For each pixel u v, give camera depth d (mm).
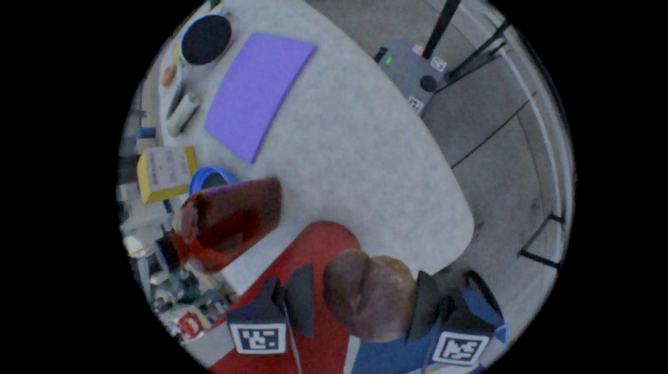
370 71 237
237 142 268
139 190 913
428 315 53
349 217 269
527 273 779
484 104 712
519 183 733
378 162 252
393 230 263
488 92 693
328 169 263
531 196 721
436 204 248
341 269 80
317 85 247
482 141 748
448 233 251
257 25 240
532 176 704
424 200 250
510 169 736
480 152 760
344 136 253
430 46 496
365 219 266
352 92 242
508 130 705
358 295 73
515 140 703
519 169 722
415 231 259
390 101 239
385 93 239
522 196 738
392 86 241
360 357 484
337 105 248
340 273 80
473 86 707
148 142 972
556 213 670
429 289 60
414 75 614
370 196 260
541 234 725
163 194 222
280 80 243
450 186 246
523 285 795
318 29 231
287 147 267
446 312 57
